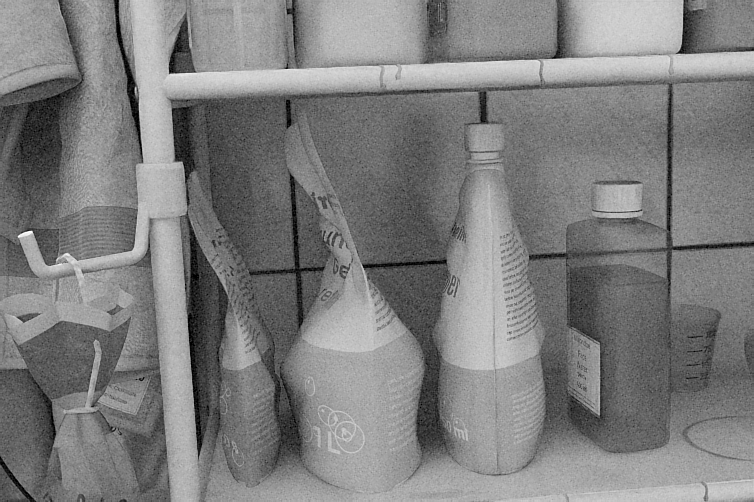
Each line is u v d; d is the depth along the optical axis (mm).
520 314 569
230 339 564
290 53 739
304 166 595
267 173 752
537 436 596
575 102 768
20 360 677
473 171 588
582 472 579
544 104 766
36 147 686
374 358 544
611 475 573
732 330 813
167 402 511
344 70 495
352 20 510
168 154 491
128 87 682
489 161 594
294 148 599
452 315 587
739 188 793
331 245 607
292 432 669
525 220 780
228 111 742
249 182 752
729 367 779
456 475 583
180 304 504
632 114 774
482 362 566
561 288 792
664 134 779
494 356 558
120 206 596
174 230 498
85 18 600
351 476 563
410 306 781
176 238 499
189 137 716
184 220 640
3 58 560
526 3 520
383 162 760
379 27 512
